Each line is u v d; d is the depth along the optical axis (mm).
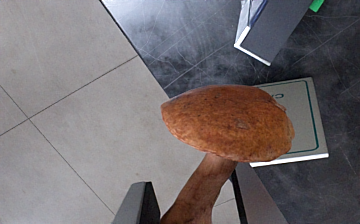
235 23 360
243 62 376
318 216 454
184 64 378
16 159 1506
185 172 1504
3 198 1596
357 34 361
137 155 1477
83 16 1253
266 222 111
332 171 427
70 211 1611
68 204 1595
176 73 383
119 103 1385
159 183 1531
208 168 131
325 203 446
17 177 1544
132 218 124
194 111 120
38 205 1604
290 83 375
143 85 1352
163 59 377
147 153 1472
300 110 332
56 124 1430
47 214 1624
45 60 1322
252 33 281
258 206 119
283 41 282
